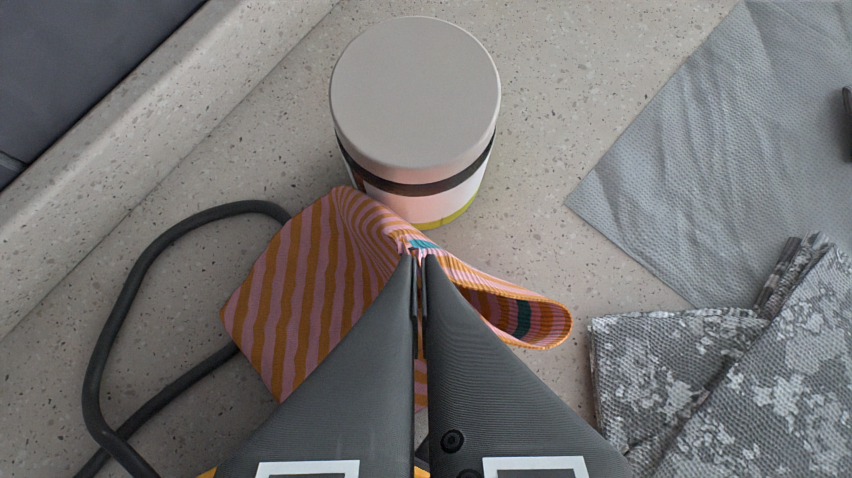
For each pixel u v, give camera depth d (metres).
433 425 0.099
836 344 0.217
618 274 0.247
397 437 0.094
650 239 0.251
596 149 0.265
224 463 0.091
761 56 0.277
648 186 0.258
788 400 0.211
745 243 0.250
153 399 0.228
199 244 0.253
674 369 0.223
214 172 0.263
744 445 0.207
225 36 0.232
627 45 0.281
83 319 0.244
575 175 0.261
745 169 0.260
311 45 0.283
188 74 0.229
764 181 0.258
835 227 0.252
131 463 0.205
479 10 0.288
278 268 0.240
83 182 0.219
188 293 0.247
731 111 0.269
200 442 0.229
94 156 0.215
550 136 0.267
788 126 0.266
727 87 0.273
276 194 0.260
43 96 0.201
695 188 0.258
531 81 0.276
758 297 0.242
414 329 0.126
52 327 0.243
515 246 0.251
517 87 0.275
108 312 0.245
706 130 0.266
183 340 0.241
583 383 0.234
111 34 0.208
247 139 0.268
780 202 0.256
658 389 0.221
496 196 0.258
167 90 0.224
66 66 0.201
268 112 0.272
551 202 0.257
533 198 0.258
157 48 0.226
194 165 0.264
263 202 0.252
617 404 0.222
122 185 0.239
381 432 0.094
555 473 0.085
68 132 0.215
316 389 0.103
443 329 0.118
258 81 0.273
